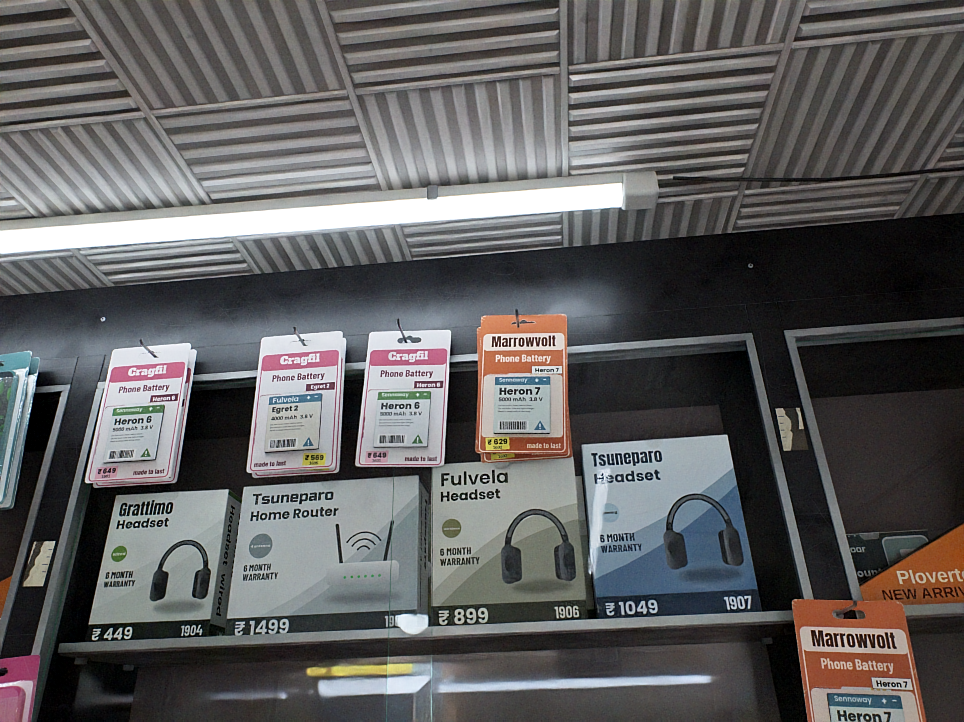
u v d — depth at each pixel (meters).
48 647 0.766
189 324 0.919
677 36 0.643
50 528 0.806
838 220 0.891
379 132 0.736
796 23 0.634
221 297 0.934
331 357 0.839
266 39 0.633
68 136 0.731
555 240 0.907
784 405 0.782
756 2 0.615
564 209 0.800
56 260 0.913
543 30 0.636
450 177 0.798
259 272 0.952
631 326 0.846
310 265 0.944
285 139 0.743
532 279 0.896
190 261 0.922
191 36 0.628
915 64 0.679
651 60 0.665
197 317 0.923
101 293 0.958
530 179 0.802
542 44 0.649
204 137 0.734
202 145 0.747
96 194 0.808
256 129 0.727
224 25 0.622
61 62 0.651
